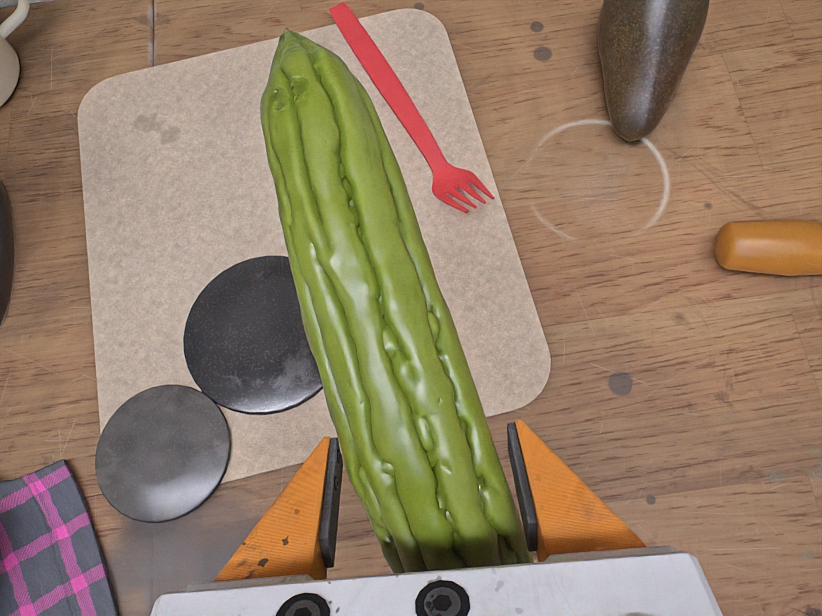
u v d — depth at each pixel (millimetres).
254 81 462
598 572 104
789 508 350
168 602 106
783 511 350
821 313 385
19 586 356
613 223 412
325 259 158
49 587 355
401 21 471
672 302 392
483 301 397
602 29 415
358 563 355
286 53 173
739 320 386
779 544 345
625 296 395
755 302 389
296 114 168
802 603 335
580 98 444
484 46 463
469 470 154
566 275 402
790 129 426
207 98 459
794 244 367
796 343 380
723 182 416
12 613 351
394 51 463
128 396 391
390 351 156
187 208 431
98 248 425
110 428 380
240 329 393
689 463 361
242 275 407
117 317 408
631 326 389
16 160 455
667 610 98
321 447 169
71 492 371
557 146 433
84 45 486
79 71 478
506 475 365
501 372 382
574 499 146
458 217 416
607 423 371
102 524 370
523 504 150
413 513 153
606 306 394
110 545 366
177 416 378
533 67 455
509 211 419
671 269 399
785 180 414
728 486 356
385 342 156
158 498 364
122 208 434
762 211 408
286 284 402
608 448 367
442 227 415
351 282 157
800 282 392
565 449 368
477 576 105
